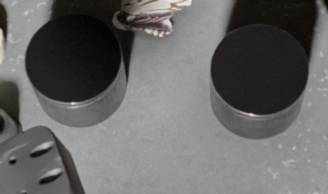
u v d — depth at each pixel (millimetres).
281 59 755
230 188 778
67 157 462
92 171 789
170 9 789
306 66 752
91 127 803
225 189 778
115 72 757
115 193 781
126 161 791
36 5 848
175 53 825
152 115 805
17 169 453
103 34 769
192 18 837
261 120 747
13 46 834
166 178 784
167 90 813
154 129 800
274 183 778
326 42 823
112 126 803
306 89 808
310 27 829
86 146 797
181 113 804
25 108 812
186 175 784
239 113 743
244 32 765
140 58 825
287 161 785
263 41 761
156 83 815
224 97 745
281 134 794
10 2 850
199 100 808
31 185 446
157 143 795
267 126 762
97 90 752
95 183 785
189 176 783
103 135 800
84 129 803
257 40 762
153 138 797
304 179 778
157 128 800
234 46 761
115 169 788
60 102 749
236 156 788
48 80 756
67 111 765
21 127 804
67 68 759
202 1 843
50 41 769
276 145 790
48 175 448
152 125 801
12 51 832
